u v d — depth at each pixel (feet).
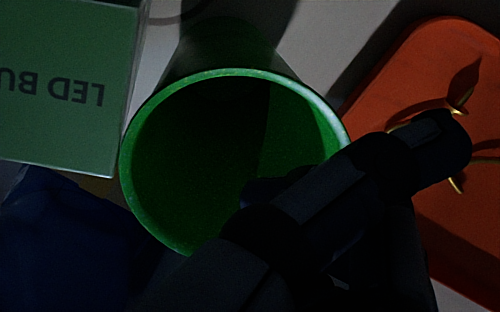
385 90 0.971
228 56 0.687
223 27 0.855
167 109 0.870
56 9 0.567
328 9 0.943
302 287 0.317
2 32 0.581
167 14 0.970
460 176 1.013
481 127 0.978
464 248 1.061
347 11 0.941
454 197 1.028
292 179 0.481
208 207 0.772
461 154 0.379
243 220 0.336
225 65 0.623
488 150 0.991
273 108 0.895
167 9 0.967
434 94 0.966
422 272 0.339
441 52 0.940
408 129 0.384
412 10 0.931
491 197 1.021
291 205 0.341
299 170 0.494
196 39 0.823
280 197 0.352
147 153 0.752
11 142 0.624
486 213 1.033
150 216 0.701
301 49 0.970
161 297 0.304
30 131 0.617
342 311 0.298
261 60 0.684
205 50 0.736
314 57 0.973
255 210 0.340
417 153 0.371
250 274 0.303
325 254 0.331
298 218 0.335
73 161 0.625
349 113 0.931
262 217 0.332
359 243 0.373
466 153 0.381
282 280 0.306
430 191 1.028
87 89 0.594
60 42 0.579
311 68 0.980
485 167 1.002
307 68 0.980
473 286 1.059
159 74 1.008
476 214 1.035
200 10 0.962
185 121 0.905
